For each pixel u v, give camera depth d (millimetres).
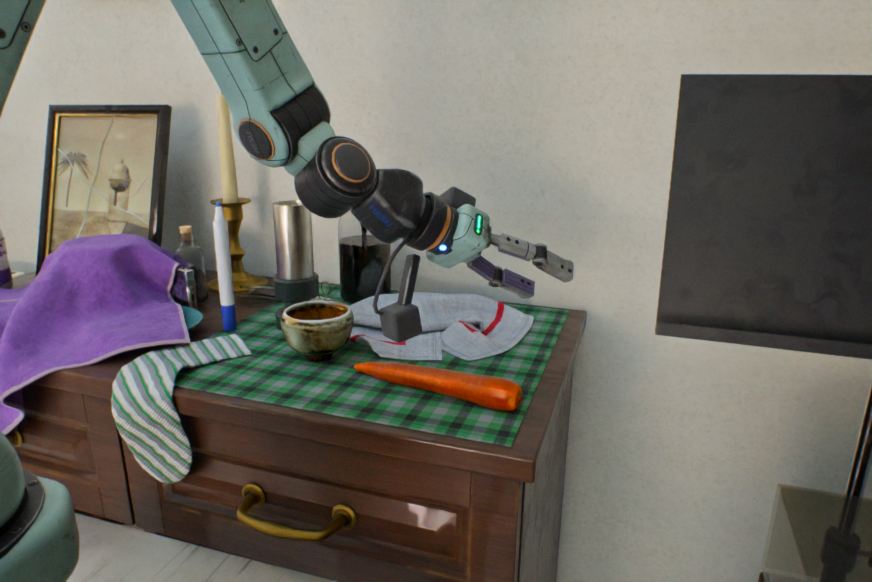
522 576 556
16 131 1069
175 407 575
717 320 588
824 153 571
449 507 529
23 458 700
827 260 564
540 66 762
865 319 551
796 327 568
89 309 718
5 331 653
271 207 942
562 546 939
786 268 574
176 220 1007
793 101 582
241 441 576
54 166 920
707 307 592
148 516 648
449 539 536
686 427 826
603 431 866
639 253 785
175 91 941
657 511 873
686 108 611
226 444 583
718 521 847
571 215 799
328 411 537
